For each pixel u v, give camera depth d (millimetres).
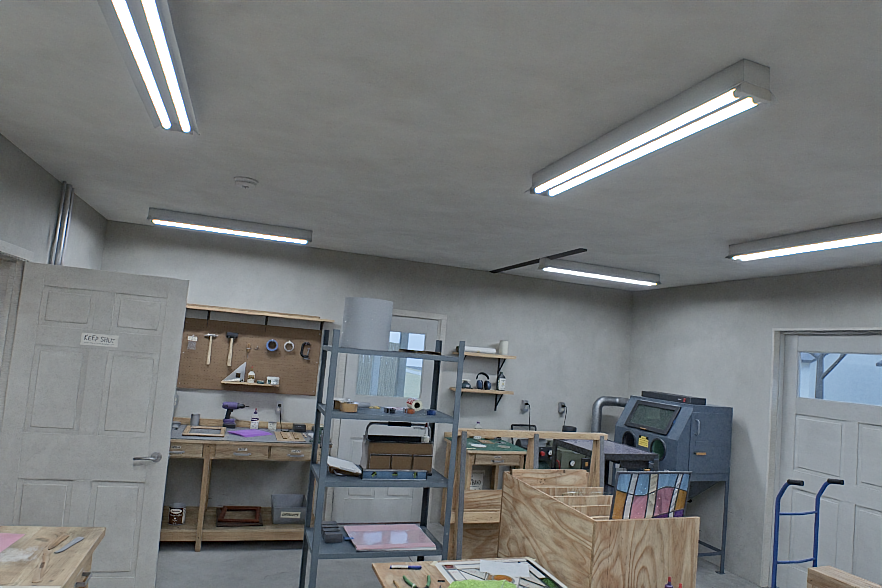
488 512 3512
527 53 1582
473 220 3686
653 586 2234
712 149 2143
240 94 2018
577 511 2289
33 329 3105
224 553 4287
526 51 1572
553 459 4750
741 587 4432
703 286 5483
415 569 2294
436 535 5182
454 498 3517
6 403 3038
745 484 4750
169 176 3215
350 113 2114
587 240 3989
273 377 5071
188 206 3983
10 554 1931
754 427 4736
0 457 3012
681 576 2282
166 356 3327
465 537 3609
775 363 4645
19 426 3052
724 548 4742
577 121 2010
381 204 3471
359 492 5343
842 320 4104
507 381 5914
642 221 3325
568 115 1967
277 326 5165
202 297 4991
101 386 3203
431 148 2418
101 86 2029
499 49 1575
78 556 1988
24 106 2275
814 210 2783
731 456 4928
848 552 3952
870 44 1362
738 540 4742
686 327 5641
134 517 3218
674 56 1522
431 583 2168
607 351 6342
